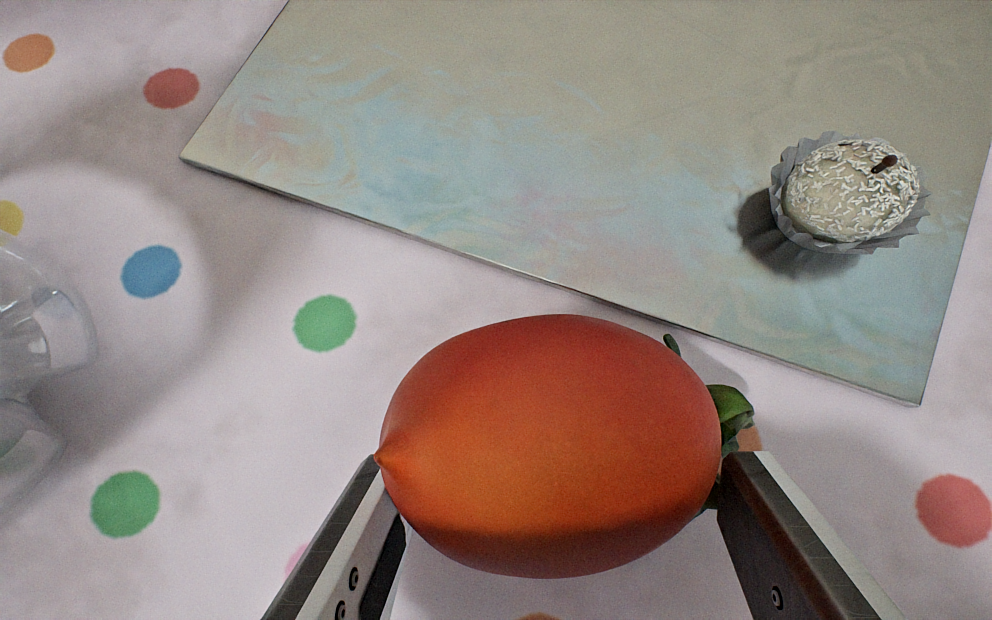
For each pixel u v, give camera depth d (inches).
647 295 6.24
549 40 7.31
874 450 5.78
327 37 7.49
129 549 5.84
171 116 7.40
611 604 5.48
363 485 4.32
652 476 3.60
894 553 5.50
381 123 7.05
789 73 6.99
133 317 6.60
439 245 6.55
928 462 5.73
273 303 6.56
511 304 6.43
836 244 6.30
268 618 3.03
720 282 6.24
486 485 3.39
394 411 3.96
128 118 7.43
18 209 7.10
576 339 3.90
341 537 3.69
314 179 6.86
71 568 5.81
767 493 3.91
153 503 5.96
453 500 3.47
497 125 6.97
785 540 3.45
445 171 6.81
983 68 6.88
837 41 7.10
